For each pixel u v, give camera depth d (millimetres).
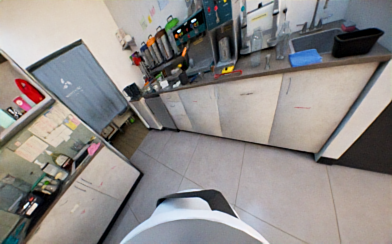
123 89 2186
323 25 745
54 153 1410
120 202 1573
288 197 890
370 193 652
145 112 2239
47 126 1330
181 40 1131
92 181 1253
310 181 880
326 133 754
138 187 1779
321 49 752
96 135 1759
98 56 1767
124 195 1620
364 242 551
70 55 1492
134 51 2183
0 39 919
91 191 1250
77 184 1129
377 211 588
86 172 1196
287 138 975
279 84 729
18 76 1065
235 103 1035
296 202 846
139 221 1382
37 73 1228
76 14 1456
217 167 1378
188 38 1099
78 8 1464
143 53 1773
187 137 2017
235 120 1182
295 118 817
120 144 3239
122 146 3081
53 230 967
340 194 739
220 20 832
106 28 1812
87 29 1594
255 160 1217
